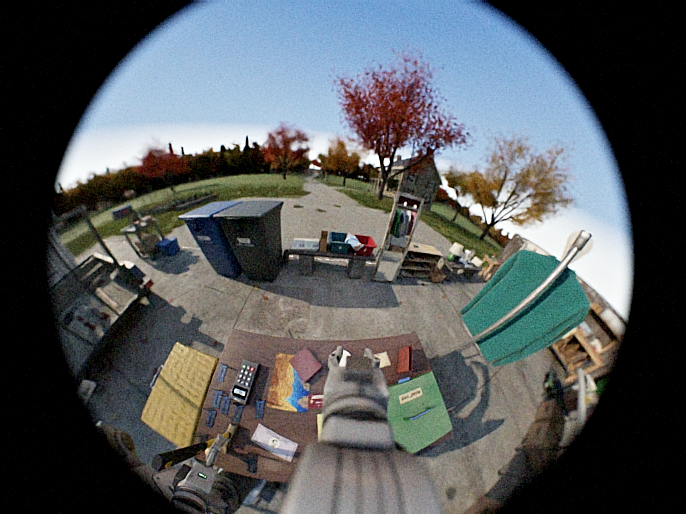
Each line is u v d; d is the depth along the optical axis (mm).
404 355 444
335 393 87
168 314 781
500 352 324
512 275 358
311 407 292
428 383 319
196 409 205
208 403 189
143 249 1094
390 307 1604
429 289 2004
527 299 197
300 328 1209
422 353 495
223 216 913
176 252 1601
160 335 576
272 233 1357
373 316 1463
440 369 916
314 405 300
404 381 345
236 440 135
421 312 1572
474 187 10376
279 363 401
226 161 44270
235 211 1014
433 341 1204
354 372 101
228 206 1151
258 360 387
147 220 1011
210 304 1117
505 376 628
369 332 1283
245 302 1296
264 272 1487
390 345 532
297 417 257
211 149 39340
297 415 262
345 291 1739
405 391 305
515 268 345
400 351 493
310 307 1444
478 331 501
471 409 496
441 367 933
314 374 383
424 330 1334
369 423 53
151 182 23111
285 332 1138
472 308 582
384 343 540
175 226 2358
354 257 1717
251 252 1261
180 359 338
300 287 1666
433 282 2184
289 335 1122
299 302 1474
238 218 924
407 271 2287
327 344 510
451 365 934
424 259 2029
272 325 1165
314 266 2071
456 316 1530
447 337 1239
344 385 93
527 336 217
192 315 923
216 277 1458
